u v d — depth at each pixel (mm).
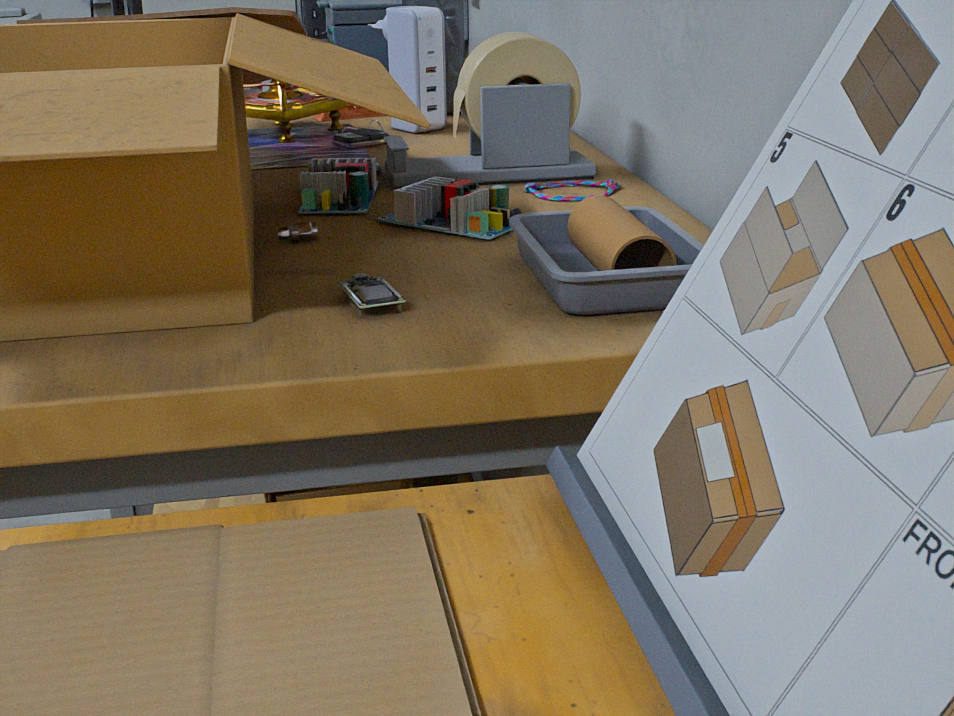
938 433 341
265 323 673
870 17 473
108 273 647
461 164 1012
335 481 660
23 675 418
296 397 595
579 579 486
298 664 422
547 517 535
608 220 717
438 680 412
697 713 370
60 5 2774
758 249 477
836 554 359
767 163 500
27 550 500
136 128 534
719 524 422
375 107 641
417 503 549
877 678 323
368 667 420
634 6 1007
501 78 973
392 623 445
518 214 785
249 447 642
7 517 630
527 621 458
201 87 585
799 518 382
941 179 388
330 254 805
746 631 383
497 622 457
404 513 526
